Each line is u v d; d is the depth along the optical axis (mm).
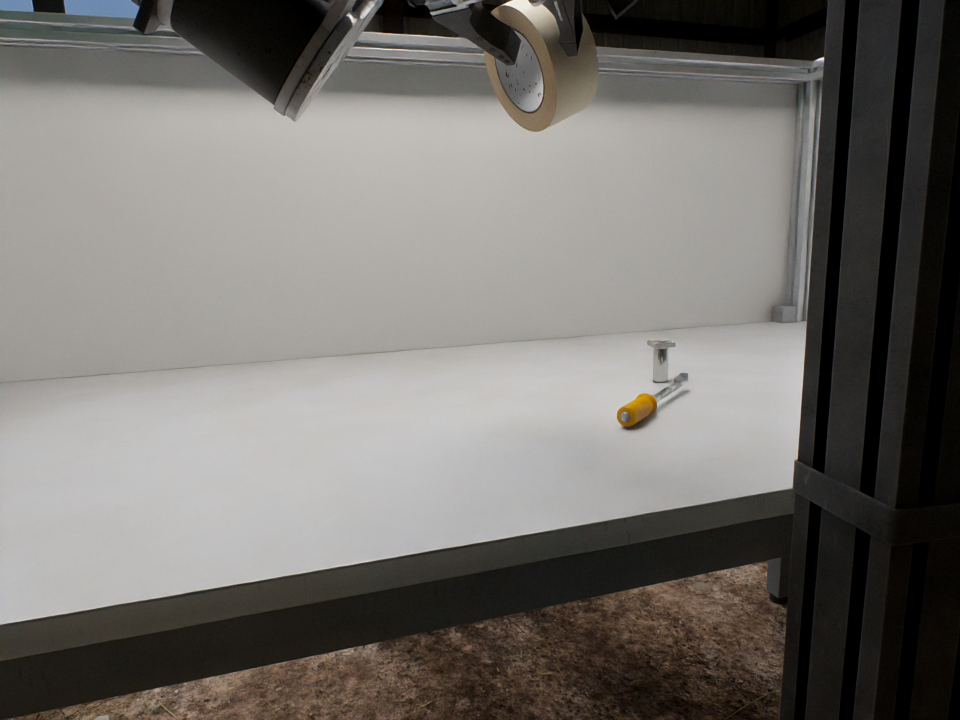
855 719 284
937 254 236
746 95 1315
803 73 1301
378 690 1279
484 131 1168
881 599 264
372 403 796
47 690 361
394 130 1121
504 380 905
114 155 1001
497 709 1216
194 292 1071
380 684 1297
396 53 1061
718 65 1250
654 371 860
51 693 362
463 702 1238
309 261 1117
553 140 1210
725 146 1322
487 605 436
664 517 455
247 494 510
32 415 792
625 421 648
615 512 454
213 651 385
